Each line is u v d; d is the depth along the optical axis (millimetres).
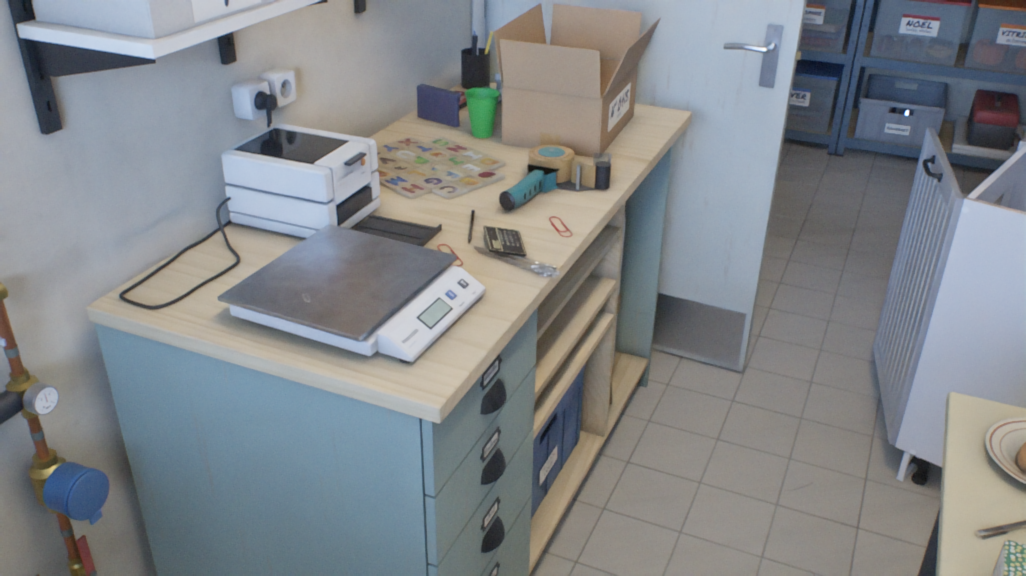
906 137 4439
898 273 2664
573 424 2375
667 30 2543
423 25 2450
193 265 1657
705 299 2868
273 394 1450
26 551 1583
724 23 2467
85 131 1508
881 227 3886
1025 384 2179
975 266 2153
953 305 2222
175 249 1762
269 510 1595
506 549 1808
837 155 4588
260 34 1855
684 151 2680
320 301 1454
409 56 2417
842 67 4603
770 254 3657
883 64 4315
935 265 2233
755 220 2679
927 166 2334
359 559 1555
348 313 1424
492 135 2255
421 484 1405
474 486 1562
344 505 1505
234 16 1393
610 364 2363
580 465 2377
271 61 1904
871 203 4099
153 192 1677
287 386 1428
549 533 2166
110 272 1623
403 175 2010
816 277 3497
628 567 2221
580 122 2106
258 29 1846
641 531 2327
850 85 4414
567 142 2141
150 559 1890
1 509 1515
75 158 1501
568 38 2362
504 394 1543
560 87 2076
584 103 2081
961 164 4376
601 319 2263
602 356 2360
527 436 1778
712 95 2569
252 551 1674
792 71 2447
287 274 1529
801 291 3402
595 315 2123
